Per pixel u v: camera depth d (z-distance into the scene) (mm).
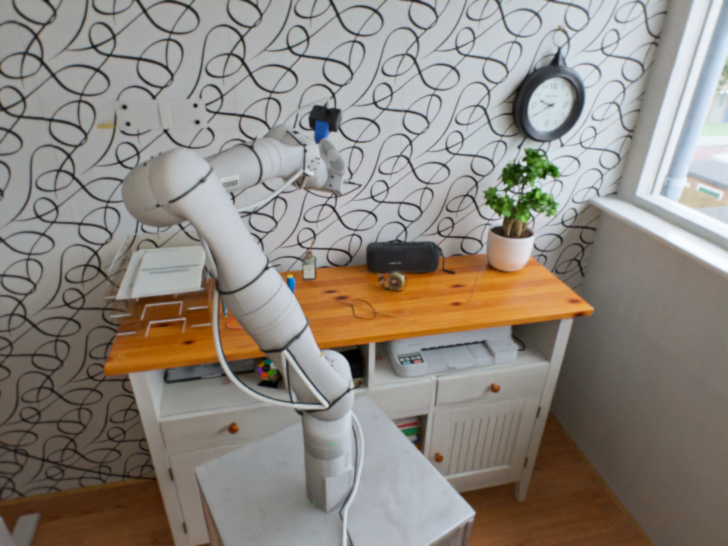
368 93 1530
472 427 1723
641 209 1797
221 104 1448
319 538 895
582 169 1842
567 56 1621
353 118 1556
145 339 1352
